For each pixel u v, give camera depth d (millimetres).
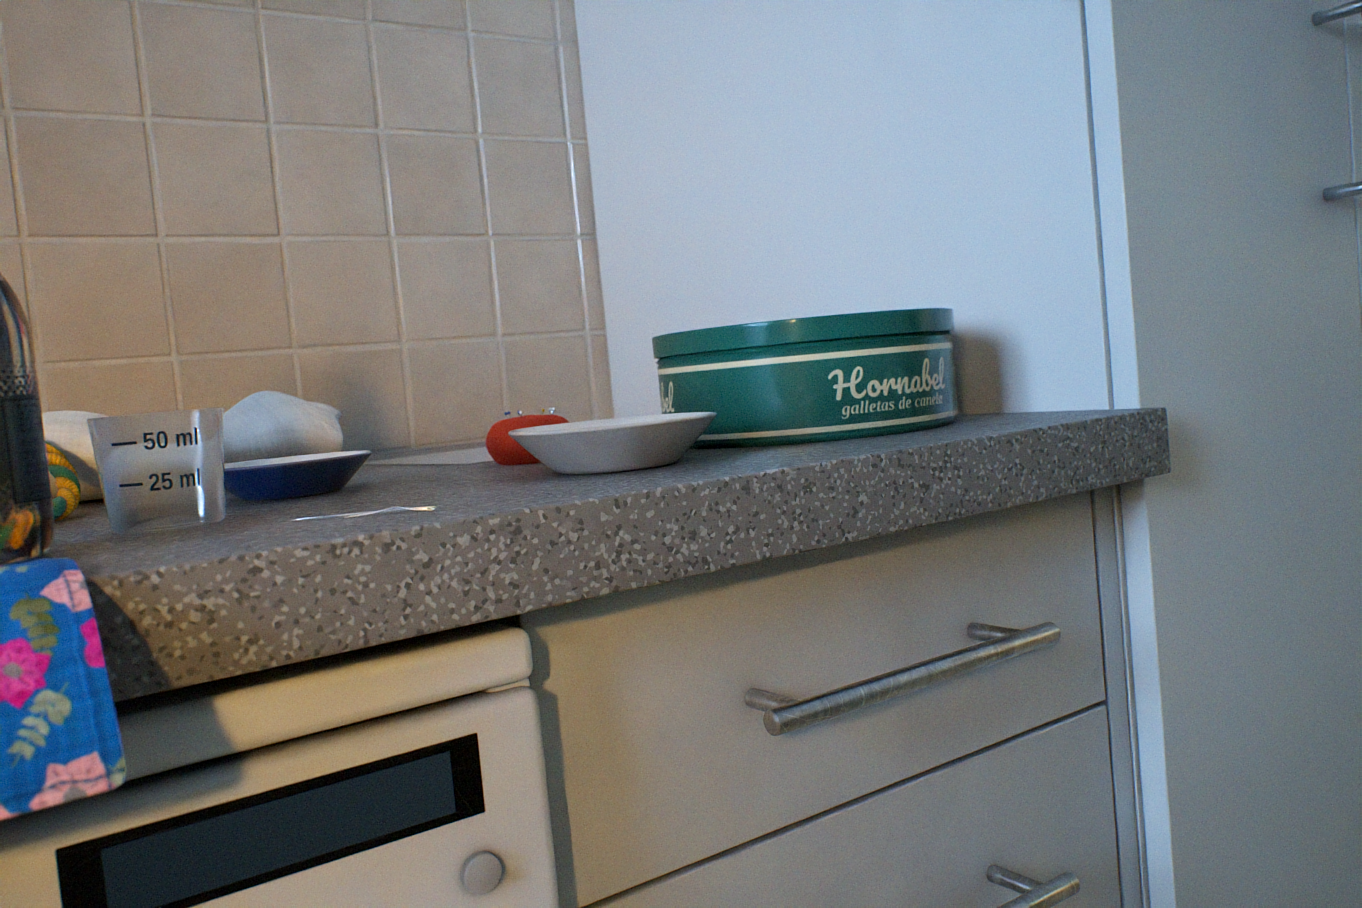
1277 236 790
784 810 555
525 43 1133
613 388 1180
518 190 1127
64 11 900
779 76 923
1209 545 737
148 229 933
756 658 546
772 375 650
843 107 868
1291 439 798
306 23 1009
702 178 1020
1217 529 743
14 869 348
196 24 956
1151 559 700
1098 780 700
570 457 556
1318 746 816
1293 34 805
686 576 474
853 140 863
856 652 584
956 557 628
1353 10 798
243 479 574
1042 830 668
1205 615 734
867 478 534
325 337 1016
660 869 513
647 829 509
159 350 937
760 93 944
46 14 892
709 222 1019
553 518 438
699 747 526
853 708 524
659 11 1046
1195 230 731
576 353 1164
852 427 648
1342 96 846
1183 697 718
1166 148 713
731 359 660
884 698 535
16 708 310
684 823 521
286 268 998
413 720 424
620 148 1122
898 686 539
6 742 305
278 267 993
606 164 1146
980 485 580
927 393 670
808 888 564
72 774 309
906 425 660
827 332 643
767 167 947
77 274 903
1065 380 733
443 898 428
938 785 618
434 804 425
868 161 853
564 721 486
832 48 871
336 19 1026
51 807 359
